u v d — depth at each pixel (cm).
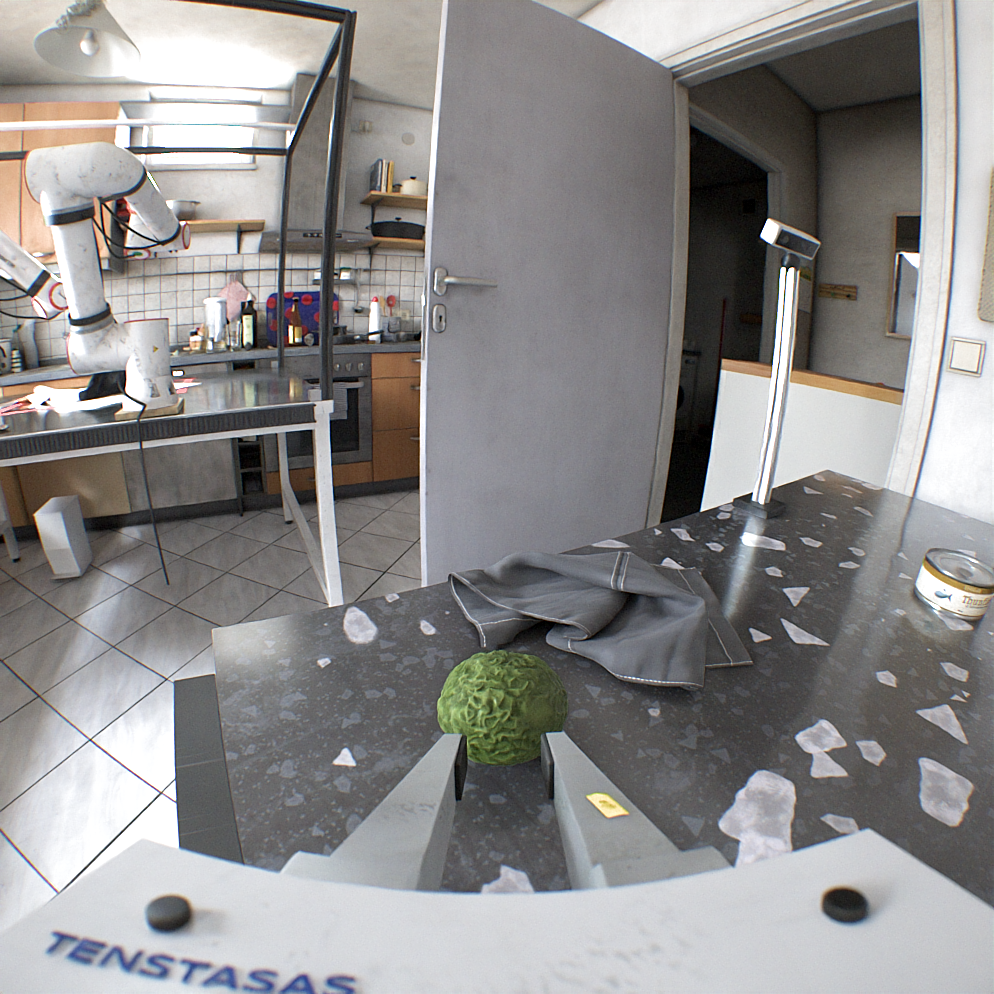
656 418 161.6
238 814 17.0
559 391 137.6
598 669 30.2
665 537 51.2
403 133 263.2
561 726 21.0
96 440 83.8
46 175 58.0
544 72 104.5
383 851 7.6
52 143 144.4
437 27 167.2
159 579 164.3
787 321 52.0
